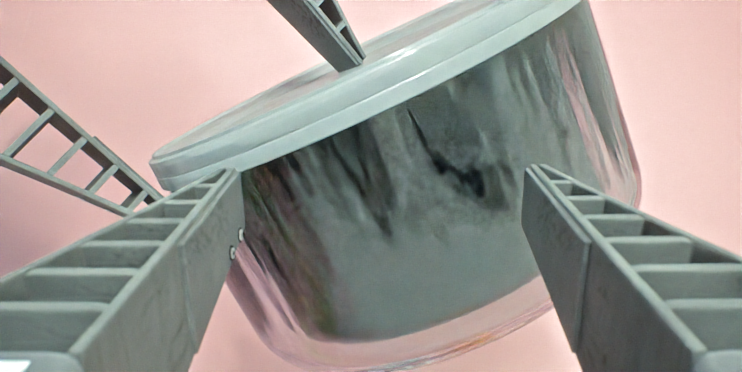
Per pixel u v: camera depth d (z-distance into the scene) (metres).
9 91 0.174
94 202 0.196
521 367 0.361
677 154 0.412
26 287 0.099
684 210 0.396
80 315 0.087
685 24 0.455
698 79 0.435
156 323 0.100
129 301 0.090
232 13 0.473
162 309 0.103
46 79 0.454
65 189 0.190
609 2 0.465
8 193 0.417
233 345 0.371
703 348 0.073
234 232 0.149
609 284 0.100
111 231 0.116
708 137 0.417
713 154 0.412
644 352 0.087
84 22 0.474
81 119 0.439
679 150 0.414
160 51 0.461
